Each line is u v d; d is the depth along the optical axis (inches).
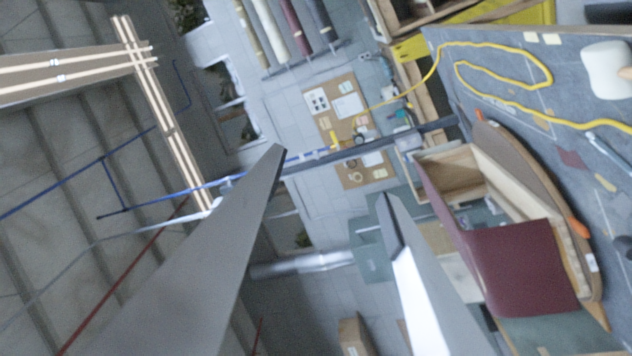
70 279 92.59
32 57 73.97
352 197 137.58
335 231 142.87
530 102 31.39
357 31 125.06
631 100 19.14
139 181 134.96
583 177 27.47
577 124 25.04
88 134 120.49
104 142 123.38
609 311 32.06
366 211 136.69
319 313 153.13
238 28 140.39
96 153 120.35
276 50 126.44
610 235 26.82
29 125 100.45
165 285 2.23
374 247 116.45
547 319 96.94
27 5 117.80
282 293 157.77
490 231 32.09
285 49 125.50
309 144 139.53
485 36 35.18
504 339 100.08
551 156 31.53
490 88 39.68
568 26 23.71
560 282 30.90
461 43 42.22
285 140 142.74
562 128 27.70
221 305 2.22
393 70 108.55
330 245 144.86
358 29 124.81
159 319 1.99
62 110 114.09
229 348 142.69
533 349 91.35
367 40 124.47
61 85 79.17
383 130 128.54
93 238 101.35
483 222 97.65
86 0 105.04
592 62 18.41
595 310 34.08
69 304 89.41
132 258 115.66
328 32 114.35
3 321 74.22
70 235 98.16
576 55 22.33
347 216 139.82
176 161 111.57
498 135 38.53
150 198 136.78
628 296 27.65
